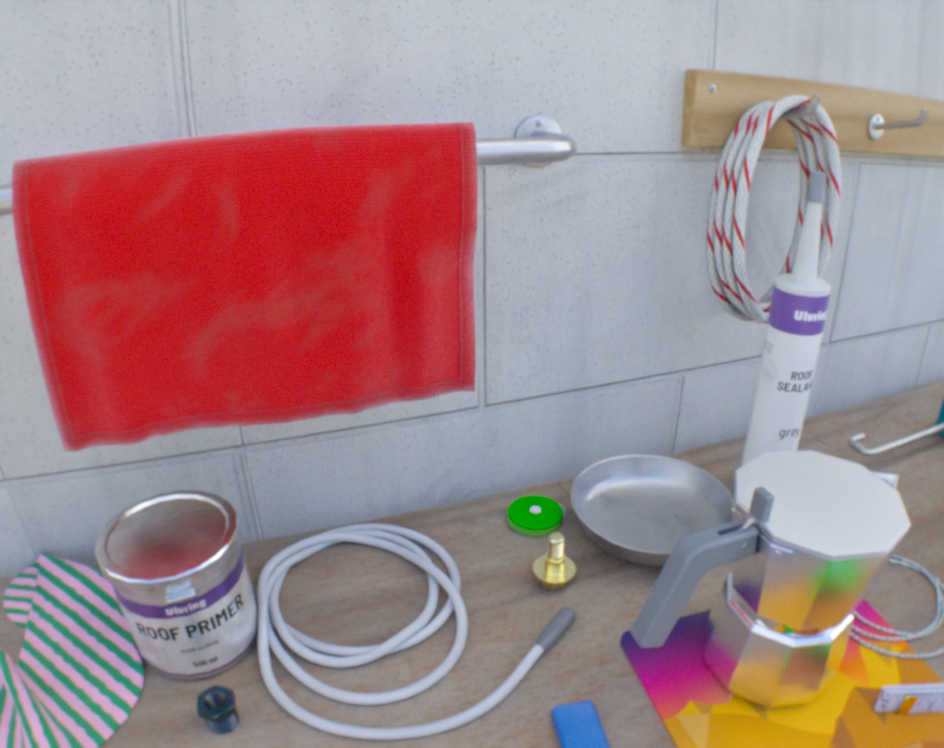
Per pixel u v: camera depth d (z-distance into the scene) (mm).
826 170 557
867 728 339
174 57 405
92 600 453
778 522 328
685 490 580
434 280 437
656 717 374
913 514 545
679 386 671
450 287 448
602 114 527
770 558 325
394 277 430
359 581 498
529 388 607
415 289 432
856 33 580
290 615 461
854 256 693
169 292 382
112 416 393
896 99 608
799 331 508
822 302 498
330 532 544
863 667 387
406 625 455
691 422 697
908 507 556
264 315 403
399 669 417
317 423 548
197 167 364
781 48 558
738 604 374
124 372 384
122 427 396
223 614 393
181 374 405
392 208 412
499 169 516
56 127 393
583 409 638
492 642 440
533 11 475
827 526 322
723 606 386
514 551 532
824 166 556
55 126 393
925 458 633
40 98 382
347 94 455
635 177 560
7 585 462
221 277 387
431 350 457
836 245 676
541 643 425
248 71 426
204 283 387
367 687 401
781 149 602
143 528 401
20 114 380
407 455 590
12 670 346
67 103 390
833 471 370
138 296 375
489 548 536
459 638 434
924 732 325
